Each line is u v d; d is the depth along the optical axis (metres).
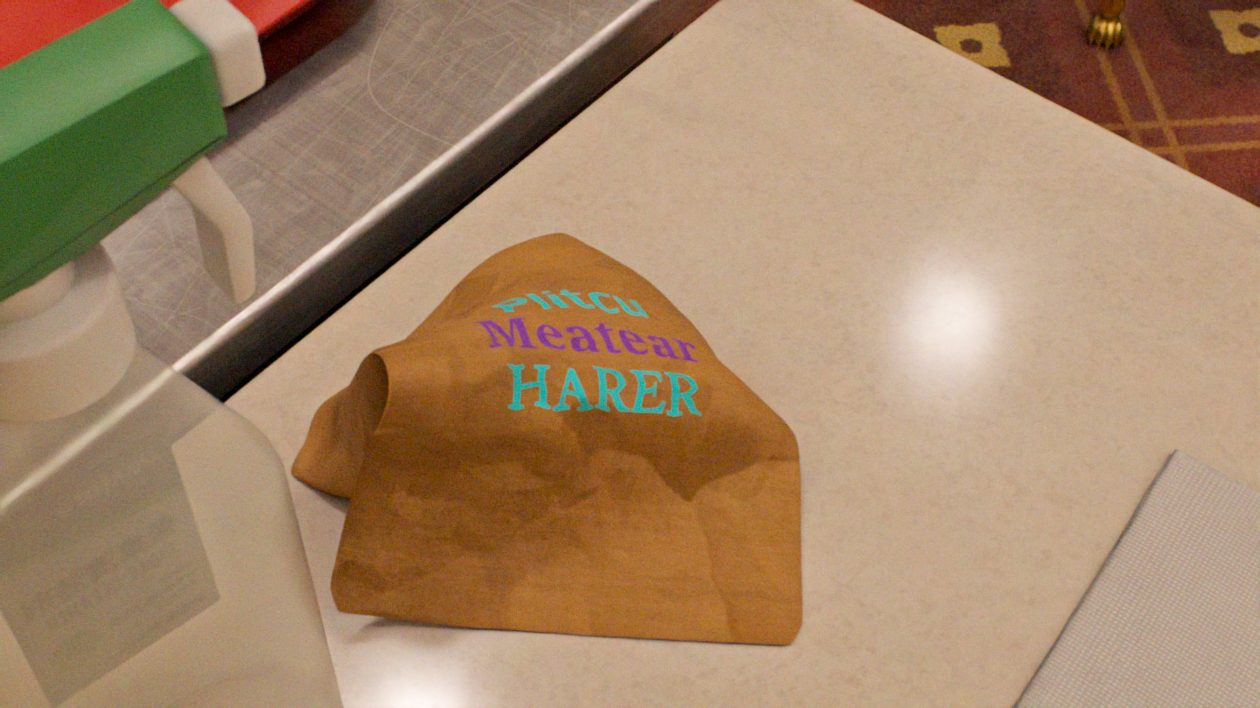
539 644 0.527
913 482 0.568
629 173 0.658
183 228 0.636
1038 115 0.683
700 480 0.549
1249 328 0.613
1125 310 0.618
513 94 0.685
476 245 0.633
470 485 0.518
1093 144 0.672
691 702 0.515
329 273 0.635
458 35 0.708
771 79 0.694
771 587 0.538
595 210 0.645
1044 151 0.669
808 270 0.628
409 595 0.525
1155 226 0.645
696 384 0.547
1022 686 0.521
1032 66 2.085
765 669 0.523
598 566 0.539
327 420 0.567
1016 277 0.627
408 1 0.721
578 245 0.611
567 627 0.530
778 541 0.548
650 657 0.525
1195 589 0.538
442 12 0.717
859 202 0.650
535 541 0.535
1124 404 0.590
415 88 0.687
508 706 0.514
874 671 0.523
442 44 0.704
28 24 0.702
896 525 0.557
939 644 0.529
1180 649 0.525
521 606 0.531
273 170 0.656
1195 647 0.525
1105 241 0.639
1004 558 0.550
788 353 0.602
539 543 0.536
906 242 0.637
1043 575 0.546
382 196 0.648
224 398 0.657
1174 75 2.078
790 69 0.698
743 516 0.550
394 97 0.683
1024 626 0.534
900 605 0.538
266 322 0.619
